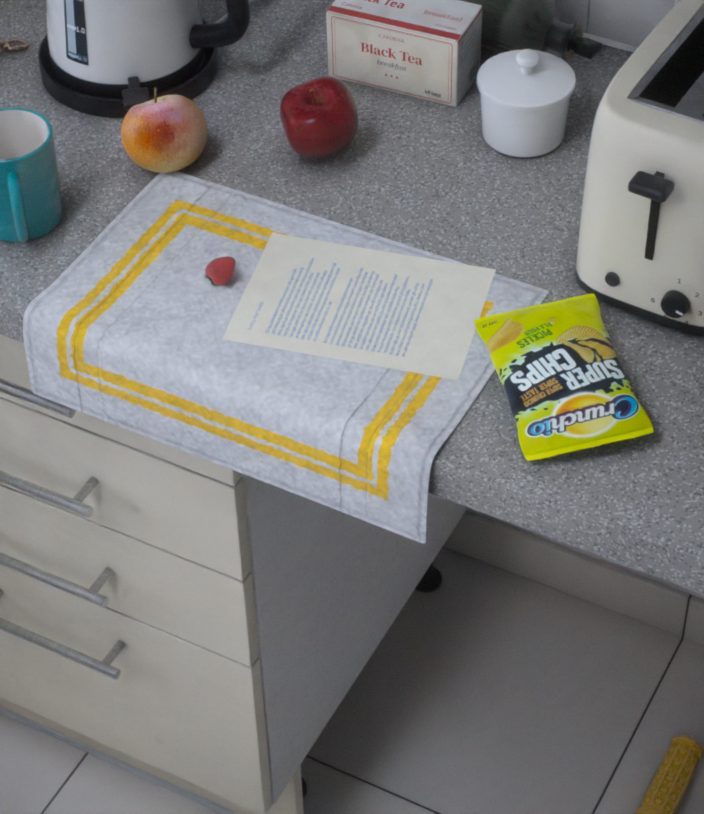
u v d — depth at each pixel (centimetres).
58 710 221.3
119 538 191.0
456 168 180.8
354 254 171.6
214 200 177.6
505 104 176.8
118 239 173.8
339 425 156.1
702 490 150.5
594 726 240.3
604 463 152.8
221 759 210.2
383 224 175.0
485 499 153.2
